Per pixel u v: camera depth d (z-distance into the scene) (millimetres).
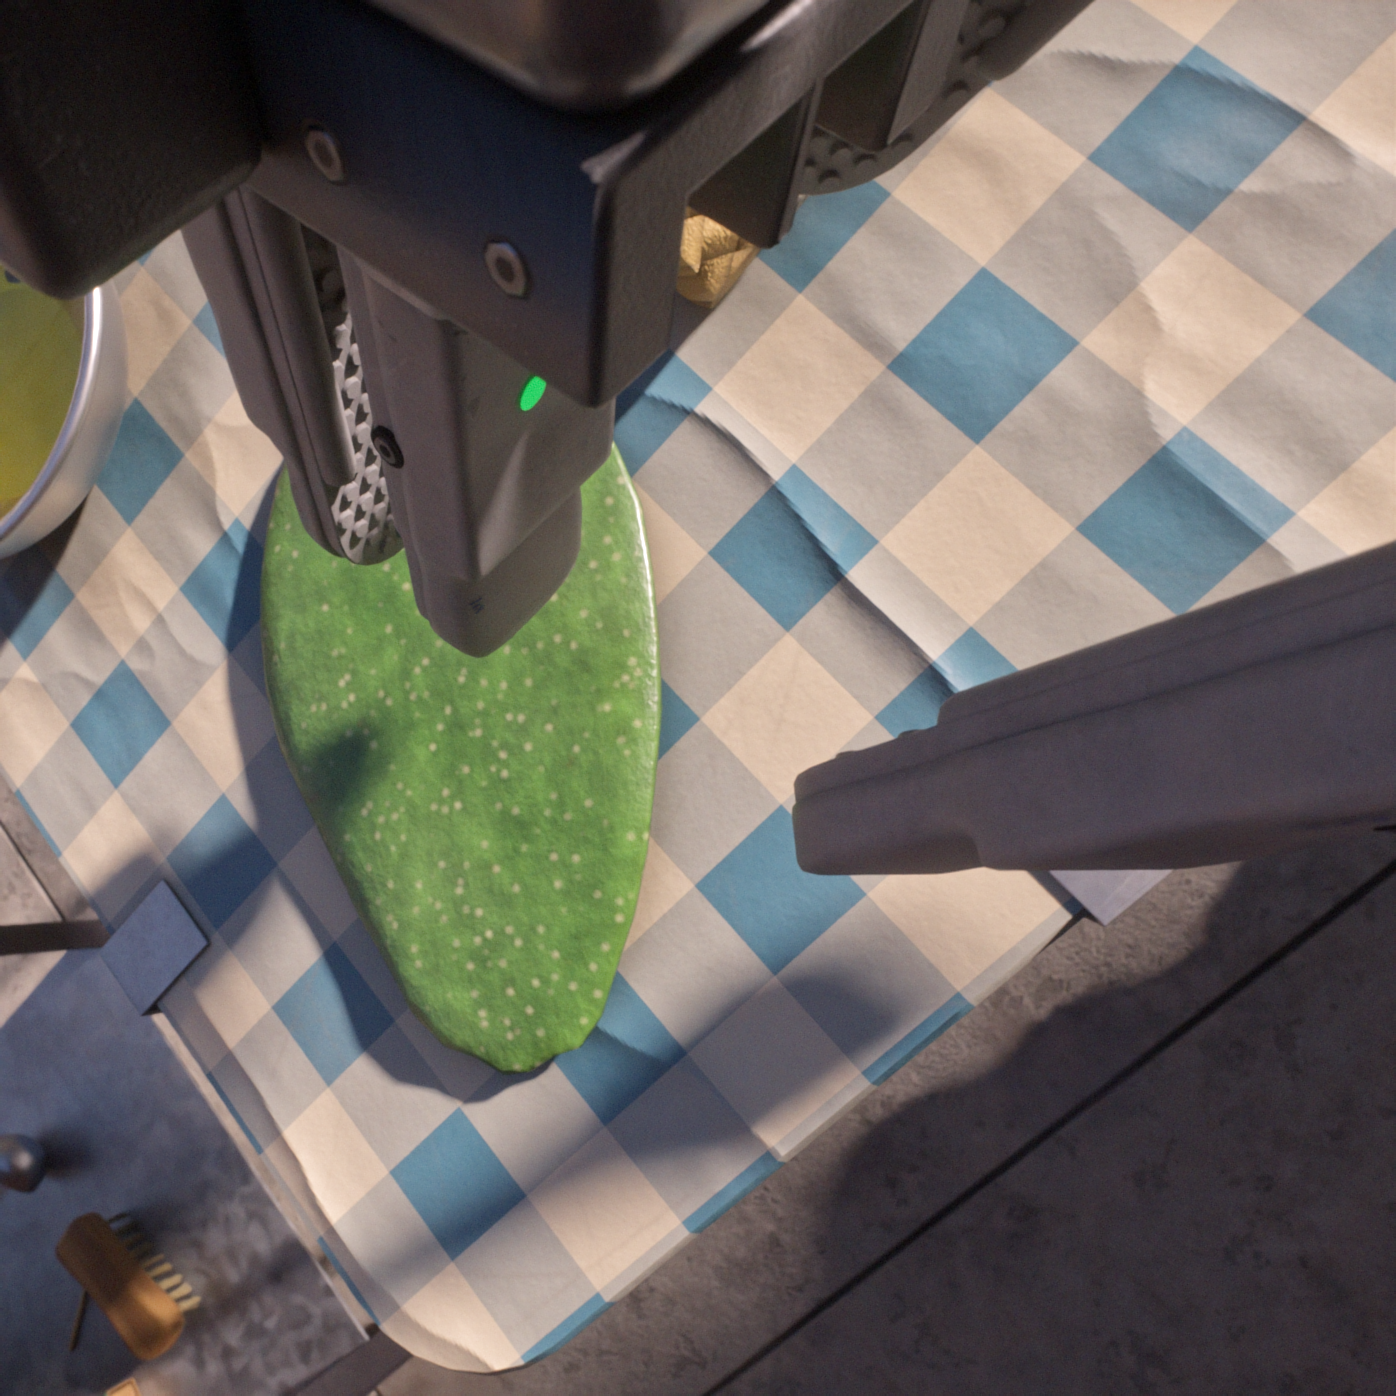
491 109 65
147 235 78
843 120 92
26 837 1317
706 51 67
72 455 233
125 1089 967
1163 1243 850
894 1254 930
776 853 199
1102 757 83
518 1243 216
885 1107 932
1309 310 170
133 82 70
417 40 67
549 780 206
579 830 203
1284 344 171
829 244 199
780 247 203
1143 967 862
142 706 256
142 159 74
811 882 196
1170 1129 851
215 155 78
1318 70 171
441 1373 1083
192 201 79
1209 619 78
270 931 241
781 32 68
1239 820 75
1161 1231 851
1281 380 171
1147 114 180
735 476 204
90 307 225
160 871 253
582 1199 211
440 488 127
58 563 268
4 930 899
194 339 254
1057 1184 880
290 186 85
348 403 145
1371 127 168
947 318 191
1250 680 74
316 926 236
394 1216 226
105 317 232
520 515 138
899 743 102
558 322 75
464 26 61
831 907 195
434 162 72
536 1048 208
